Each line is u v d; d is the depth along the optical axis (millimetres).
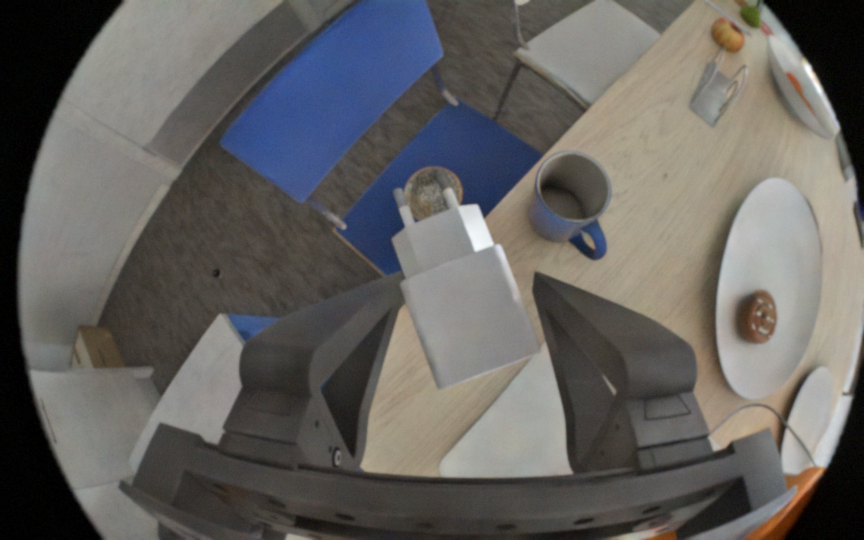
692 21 445
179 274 1323
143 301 1339
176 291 1315
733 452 55
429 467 412
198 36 951
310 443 72
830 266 362
